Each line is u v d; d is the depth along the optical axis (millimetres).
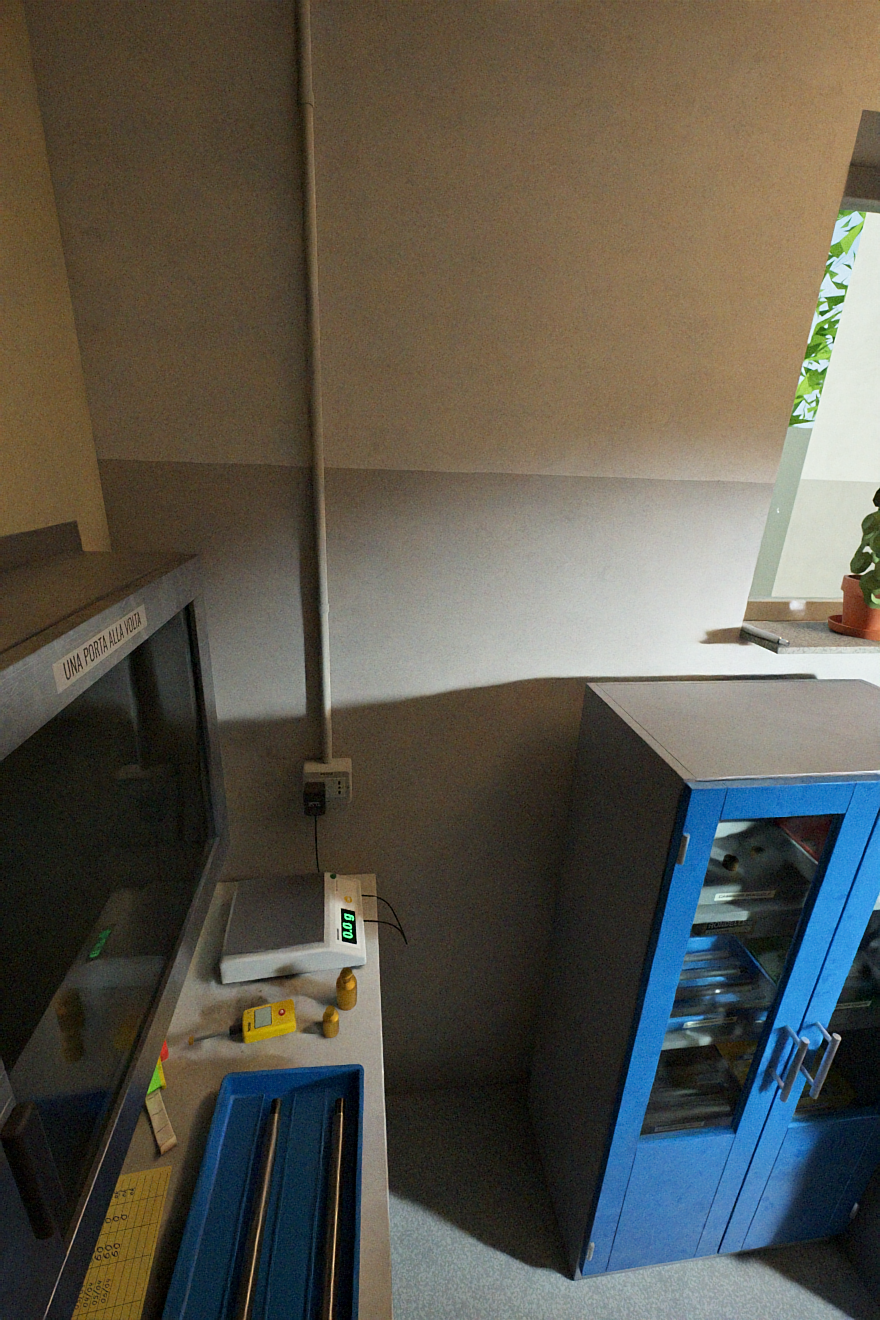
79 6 736
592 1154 1102
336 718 1137
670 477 1053
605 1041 1037
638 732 910
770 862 1032
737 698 1063
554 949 1310
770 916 931
